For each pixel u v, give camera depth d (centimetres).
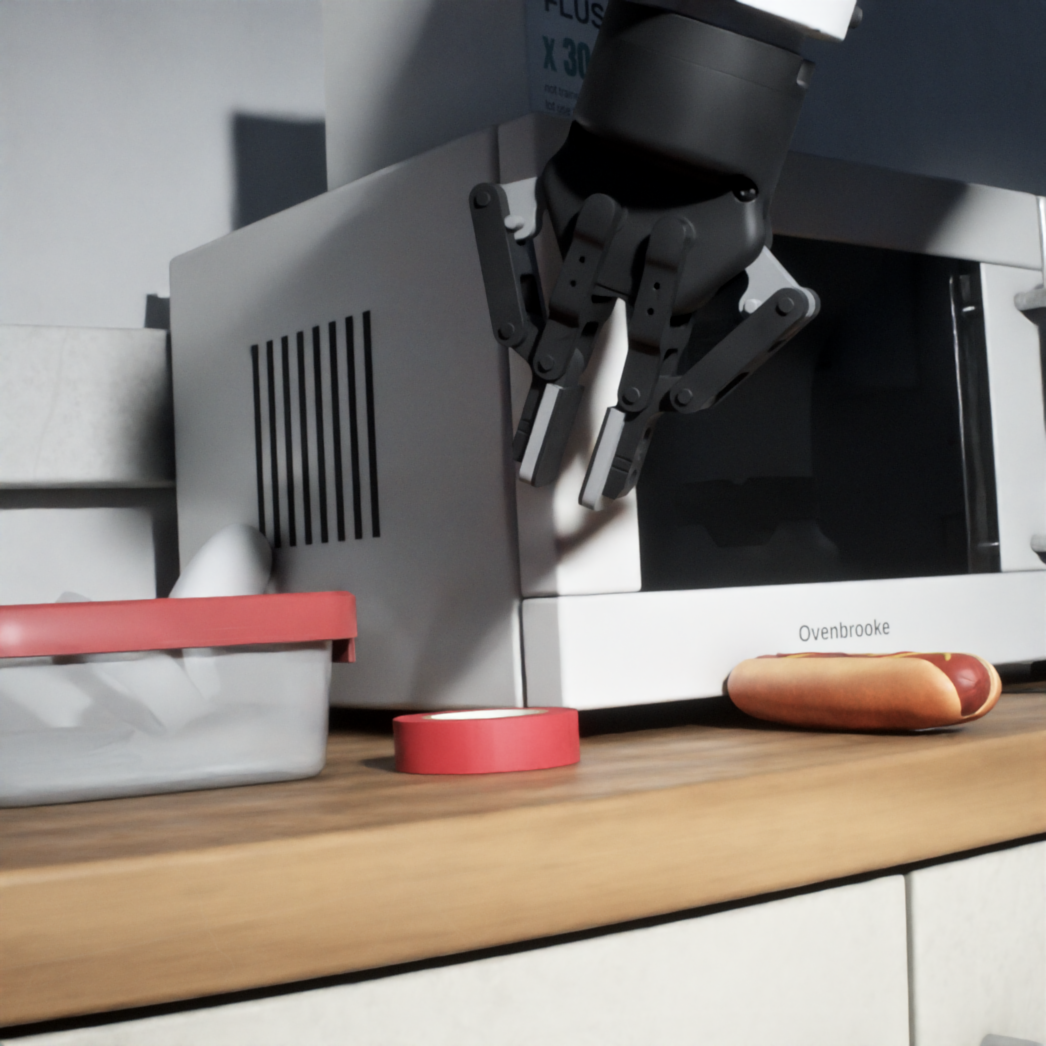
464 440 80.6
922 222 90.9
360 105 93.3
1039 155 165.5
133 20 110.2
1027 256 96.1
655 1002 57.3
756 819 59.0
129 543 108.4
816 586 84.6
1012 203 95.6
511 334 64.6
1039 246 96.8
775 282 61.7
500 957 53.9
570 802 54.8
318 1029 49.8
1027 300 94.2
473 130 88.4
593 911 54.7
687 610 79.6
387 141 92.1
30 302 105.3
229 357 98.1
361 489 87.5
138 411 103.9
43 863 45.1
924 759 64.2
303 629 64.2
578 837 54.5
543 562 76.3
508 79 87.0
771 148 60.5
